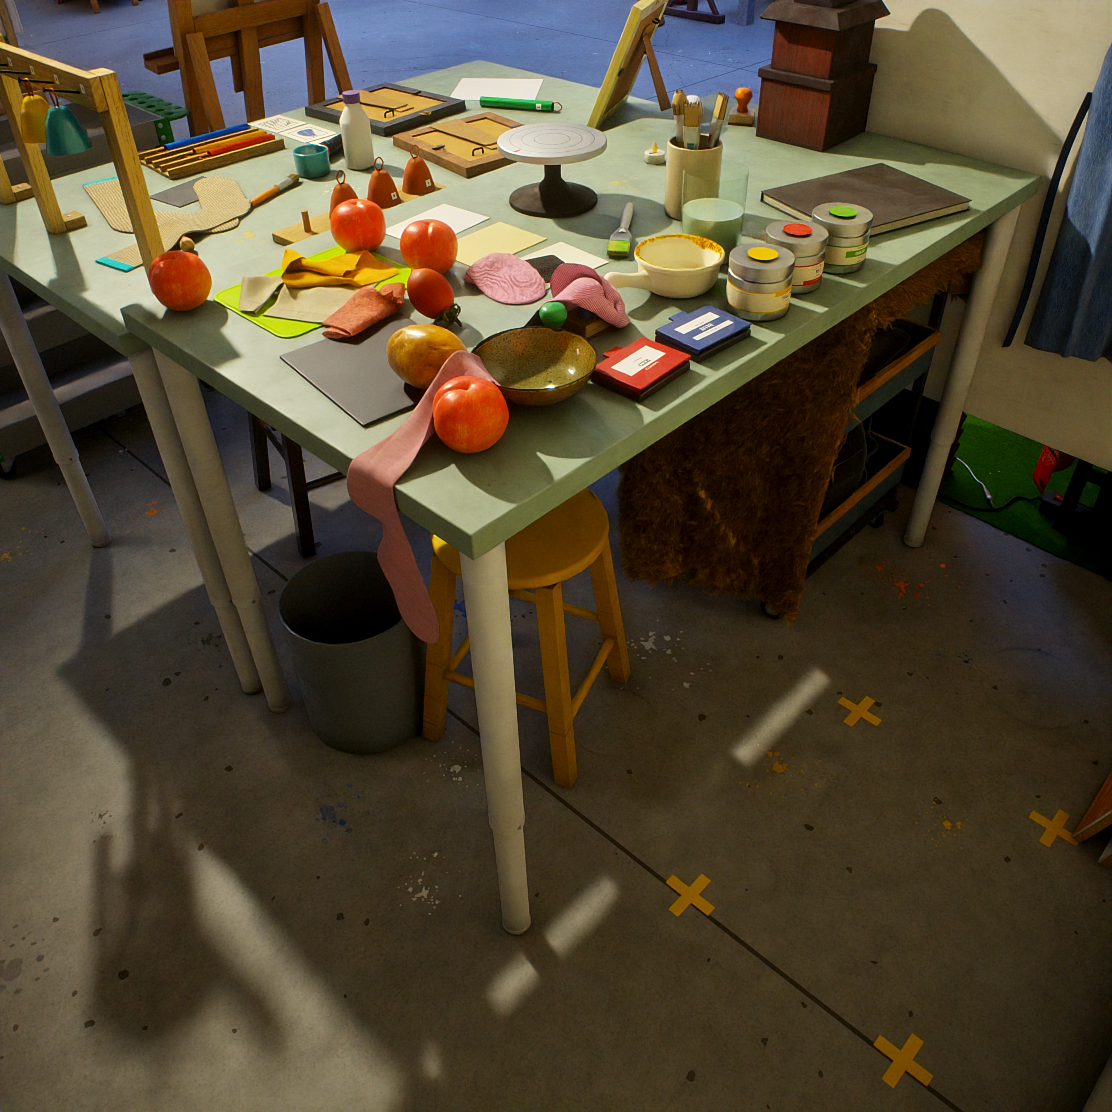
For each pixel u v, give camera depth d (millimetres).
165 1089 1372
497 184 1699
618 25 6373
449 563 1542
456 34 6239
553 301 1207
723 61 5633
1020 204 1714
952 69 1763
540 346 1186
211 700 1939
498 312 1324
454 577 1633
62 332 2420
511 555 1552
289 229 1634
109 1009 1461
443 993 1481
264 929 1564
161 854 1671
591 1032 1433
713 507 1915
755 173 1728
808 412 1650
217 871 1645
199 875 1639
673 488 1949
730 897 1599
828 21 1667
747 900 1594
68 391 2719
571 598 2153
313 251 1491
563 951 1532
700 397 1170
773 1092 1363
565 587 2181
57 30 6703
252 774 1800
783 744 1838
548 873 1638
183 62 2376
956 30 1724
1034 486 2439
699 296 1353
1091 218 1675
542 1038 1427
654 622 2093
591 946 1537
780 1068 1388
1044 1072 1372
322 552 2284
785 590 1907
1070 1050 1394
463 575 1052
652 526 2005
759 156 1797
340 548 2294
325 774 1799
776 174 1723
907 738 1844
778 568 1895
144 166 1948
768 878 1624
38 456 2607
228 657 2029
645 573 2062
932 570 2208
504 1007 1464
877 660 1999
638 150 1828
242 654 1875
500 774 1266
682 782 1776
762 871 1634
